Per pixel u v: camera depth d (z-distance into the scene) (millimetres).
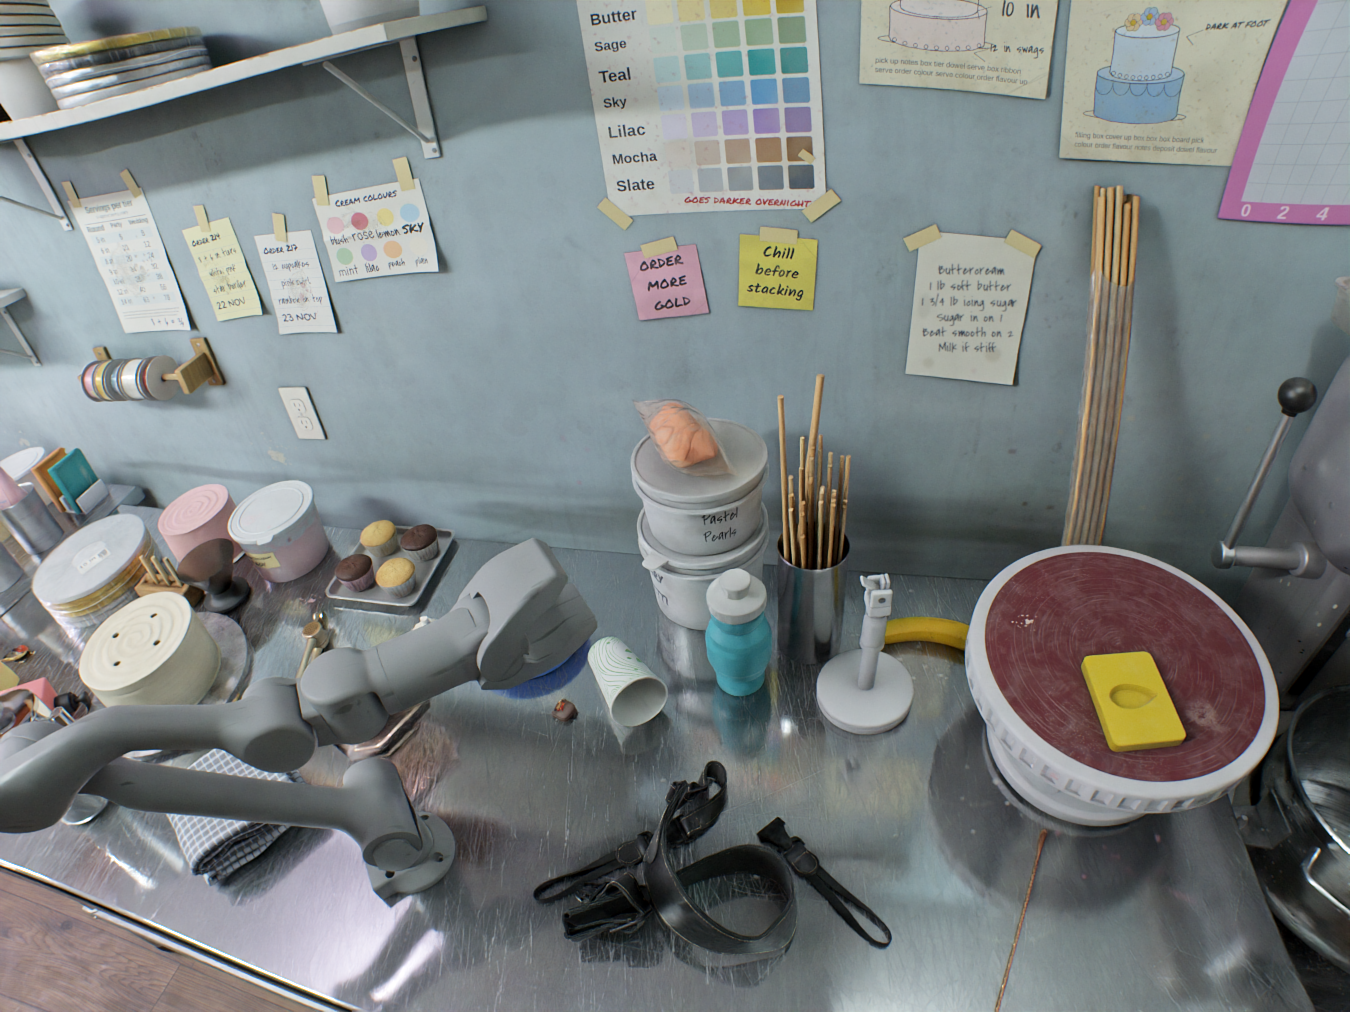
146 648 952
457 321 1092
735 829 798
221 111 929
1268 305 777
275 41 848
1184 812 717
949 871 720
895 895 709
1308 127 647
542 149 892
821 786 828
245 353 1230
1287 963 583
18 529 1324
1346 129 640
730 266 944
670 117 832
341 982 675
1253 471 924
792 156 831
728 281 958
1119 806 608
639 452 968
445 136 903
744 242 917
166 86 680
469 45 817
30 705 761
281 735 577
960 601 1028
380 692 616
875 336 959
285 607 1162
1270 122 653
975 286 876
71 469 1443
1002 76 707
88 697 992
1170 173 720
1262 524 973
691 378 1067
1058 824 739
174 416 1390
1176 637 716
